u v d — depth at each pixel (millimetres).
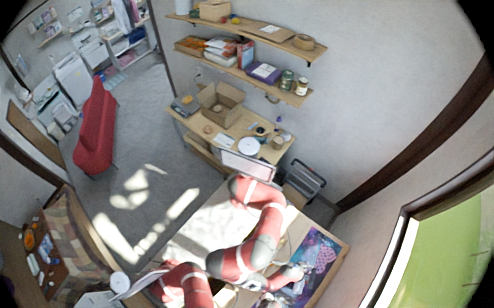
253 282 678
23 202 1290
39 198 1523
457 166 455
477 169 333
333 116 1208
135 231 1900
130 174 2240
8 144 933
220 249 604
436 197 565
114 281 484
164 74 3219
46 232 1183
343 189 1683
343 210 1806
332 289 911
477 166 329
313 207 2071
